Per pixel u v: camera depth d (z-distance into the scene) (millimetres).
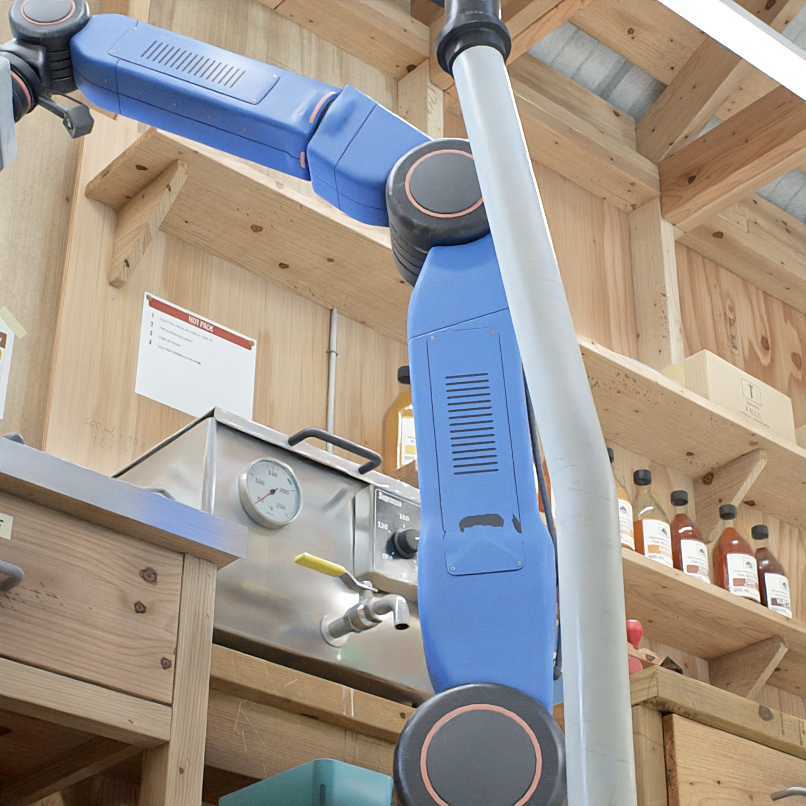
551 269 1223
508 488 1527
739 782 2009
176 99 1798
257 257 2691
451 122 3399
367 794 1678
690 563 2969
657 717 1987
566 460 1126
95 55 1819
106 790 2199
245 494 2061
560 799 1363
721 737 2019
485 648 1450
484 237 1666
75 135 1826
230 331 2648
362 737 2058
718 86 3591
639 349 3506
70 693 1531
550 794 1361
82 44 1830
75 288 2484
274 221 2612
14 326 2514
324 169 1744
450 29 1362
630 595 2866
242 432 2114
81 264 2508
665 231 3586
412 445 2630
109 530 1624
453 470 1541
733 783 2001
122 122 2692
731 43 3085
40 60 1820
